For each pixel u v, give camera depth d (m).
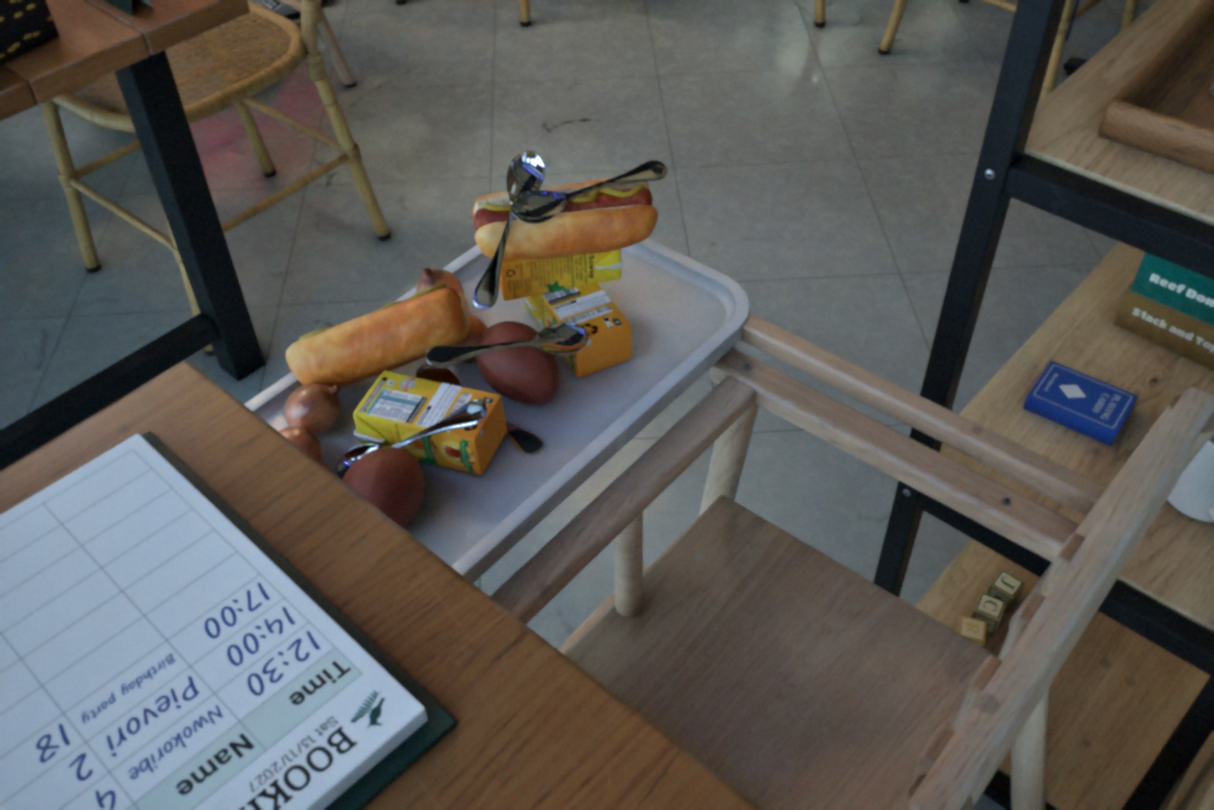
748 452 1.880
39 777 0.390
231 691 0.412
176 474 0.488
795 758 0.896
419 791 0.397
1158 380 1.199
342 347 0.891
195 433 0.523
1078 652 1.415
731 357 0.987
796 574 1.021
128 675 0.418
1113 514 0.642
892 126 2.573
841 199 2.379
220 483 0.501
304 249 2.299
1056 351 1.234
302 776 0.388
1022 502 0.865
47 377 2.048
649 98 2.683
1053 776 1.301
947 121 2.583
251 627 0.432
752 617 0.989
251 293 2.203
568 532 0.857
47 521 0.471
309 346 0.902
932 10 2.963
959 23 2.910
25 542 0.463
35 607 0.440
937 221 2.317
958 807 0.527
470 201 2.404
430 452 0.871
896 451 0.905
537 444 0.896
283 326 2.132
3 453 1.740
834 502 1.801
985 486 0.877
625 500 0.878
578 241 0.910
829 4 3.000
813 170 2.456
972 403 1.181
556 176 2.462
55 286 2.232
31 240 2.341
